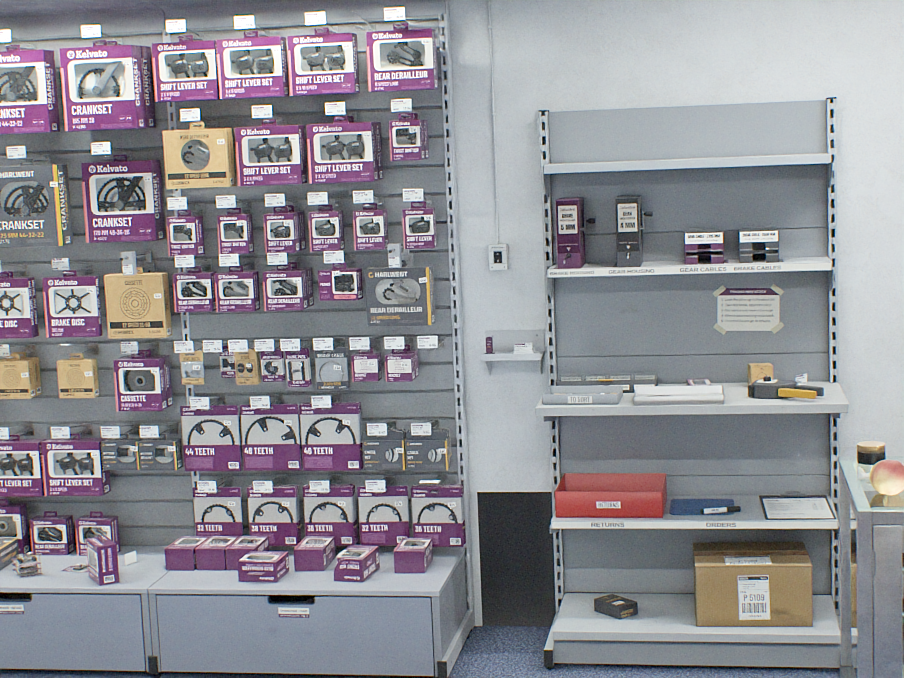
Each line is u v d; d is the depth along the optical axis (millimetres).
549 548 5561
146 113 5394
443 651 5078
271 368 5388
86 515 5679
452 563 5327
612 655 5122
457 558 5387
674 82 5263
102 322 5647
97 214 5478
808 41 5172
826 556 5368
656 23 5246
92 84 5339
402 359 5283
